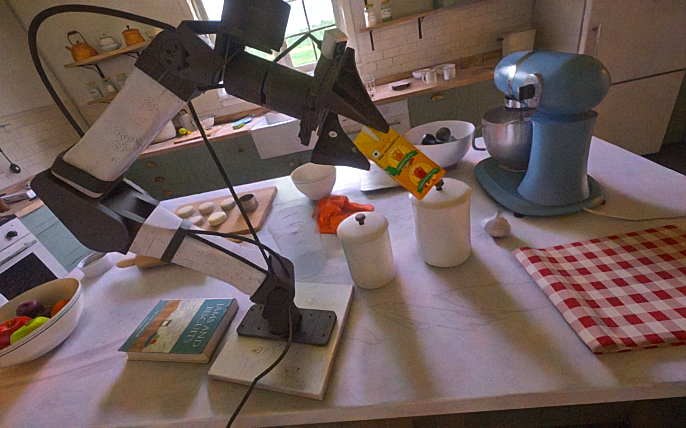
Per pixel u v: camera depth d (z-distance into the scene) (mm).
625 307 473
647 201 672
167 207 1321
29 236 1874
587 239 617
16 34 2566
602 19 1881
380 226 588
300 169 1093
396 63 2669
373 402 443
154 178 2712
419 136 1133
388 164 332
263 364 519
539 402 417
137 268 930
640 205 666
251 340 569
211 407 493
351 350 524
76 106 2977
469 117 2328
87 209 367
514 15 2455
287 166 2605
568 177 655
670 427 849
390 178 1025
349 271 698
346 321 579
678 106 2240
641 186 720
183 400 515
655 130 2221
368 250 580
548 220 693
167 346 585
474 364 457
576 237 629
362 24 2533
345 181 1129
